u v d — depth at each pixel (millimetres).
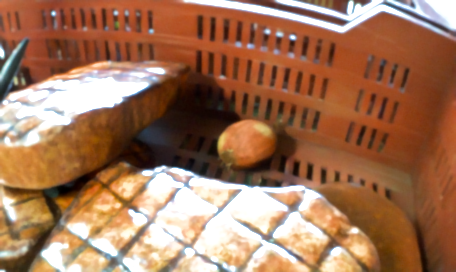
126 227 219
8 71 216
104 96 247
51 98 249
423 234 287
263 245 194
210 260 195
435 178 276
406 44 246
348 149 355
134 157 303
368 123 323
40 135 219
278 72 319
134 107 261
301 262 185
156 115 293
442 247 244
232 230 201
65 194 271
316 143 364
